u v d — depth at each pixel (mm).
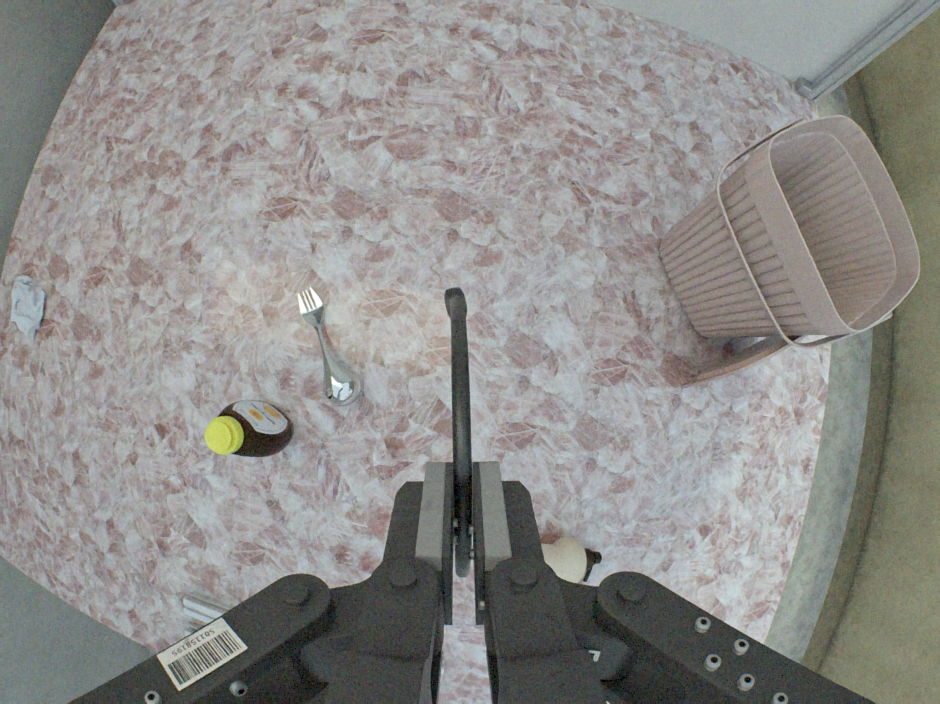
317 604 65
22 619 686
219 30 611
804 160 418
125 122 594
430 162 610
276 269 592
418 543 83
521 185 613
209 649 52
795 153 409
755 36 587
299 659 64
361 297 595
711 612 589
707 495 600
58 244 577
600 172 620
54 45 587
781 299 373
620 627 62
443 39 624
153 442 569
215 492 570
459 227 606
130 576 552
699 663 51
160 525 562
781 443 610
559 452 594
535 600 68
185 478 569
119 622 544
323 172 603
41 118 654
